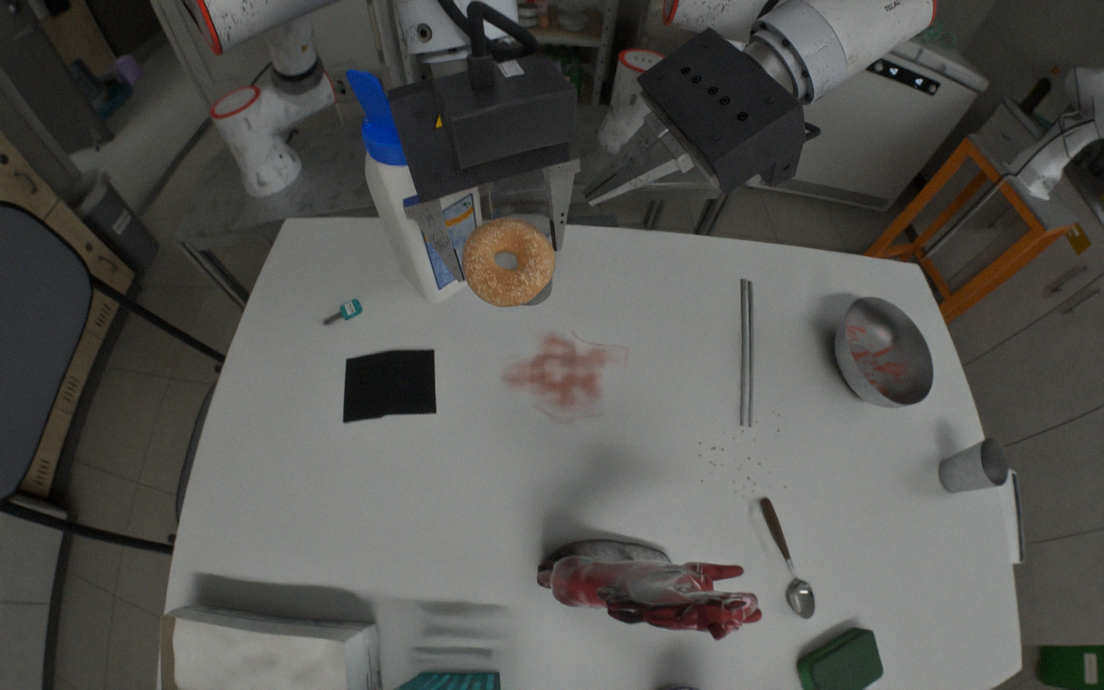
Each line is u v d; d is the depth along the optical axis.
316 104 0.763
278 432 0.441
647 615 0.150
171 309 1.319
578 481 0.441
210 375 1.202
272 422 0.446
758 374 0.518
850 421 0.487
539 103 0.188
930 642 0.328
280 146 0.774
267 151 0.743
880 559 0.391
